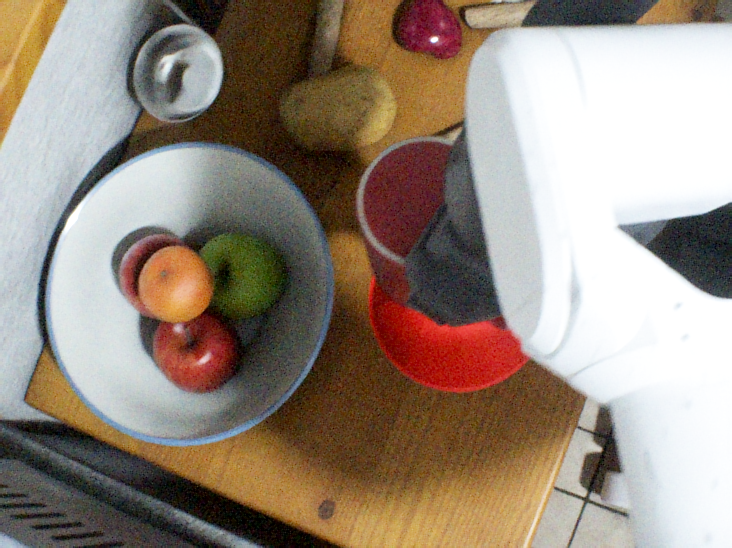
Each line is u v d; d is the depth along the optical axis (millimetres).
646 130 328
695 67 332
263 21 959
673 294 306
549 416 853
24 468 837
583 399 852
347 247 906
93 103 885
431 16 897
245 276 827
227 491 886
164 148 863
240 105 947
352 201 913
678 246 1524
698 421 301
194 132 950
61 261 868
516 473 849
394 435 871
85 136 892
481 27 916
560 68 324
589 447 1675
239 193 889
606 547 1642
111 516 799
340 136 872
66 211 906
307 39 948
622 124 325
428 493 858
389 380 880
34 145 820
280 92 943
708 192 351
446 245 487
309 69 926
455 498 853
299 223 858
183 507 872
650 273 307
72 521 721
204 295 811
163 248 825
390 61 931
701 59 334
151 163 873
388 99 870
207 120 950
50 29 442
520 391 860
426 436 866
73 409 922
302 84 870
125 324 901
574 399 852
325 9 929
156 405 867
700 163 337
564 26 347
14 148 793
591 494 1661
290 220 869
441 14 900
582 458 1674
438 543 849
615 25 347
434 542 850
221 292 835
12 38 427
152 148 954
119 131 948
